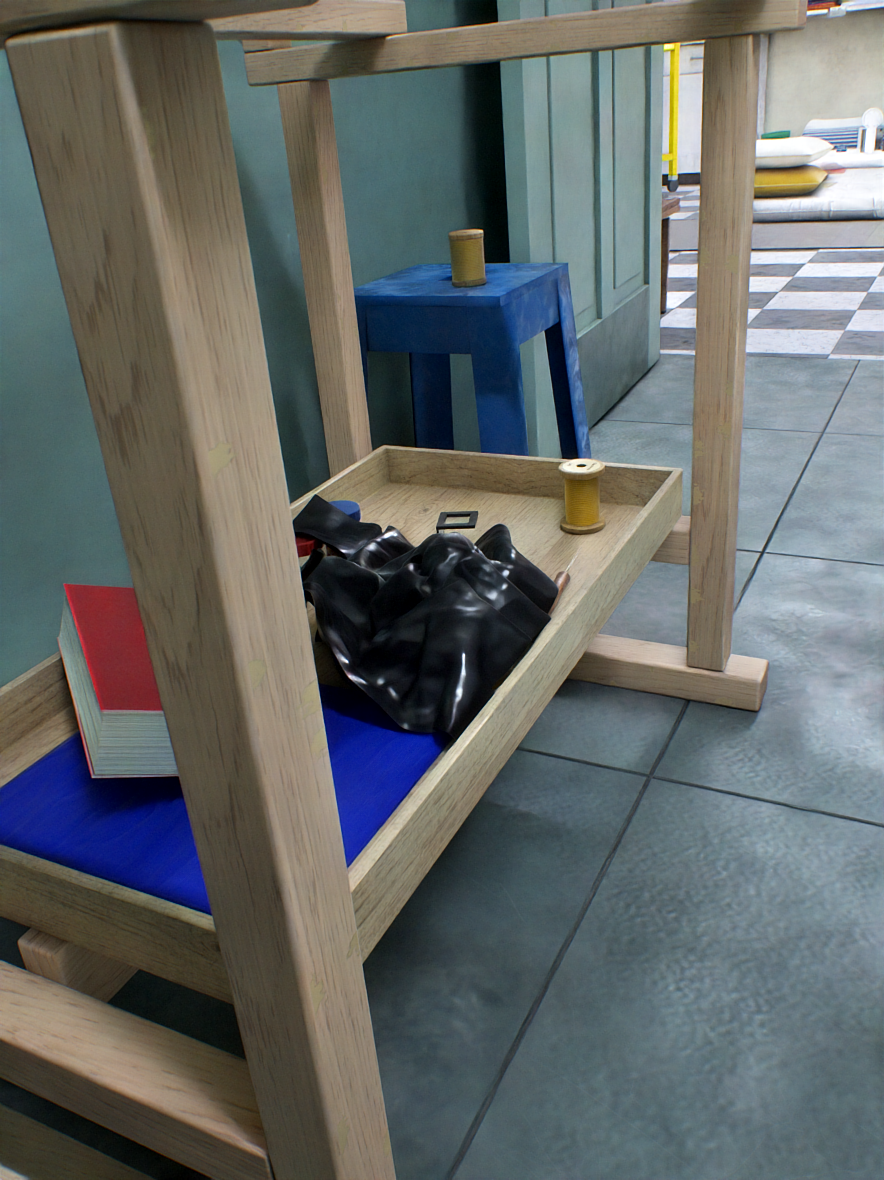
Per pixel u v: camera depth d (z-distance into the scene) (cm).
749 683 107.5
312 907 38.2
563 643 74.3
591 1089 69.8
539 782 101.1
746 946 80.0
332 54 98.9
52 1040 52.3
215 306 28.9
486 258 179.9
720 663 108.6
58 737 73.0
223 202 28.6
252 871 36.7
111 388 29.6
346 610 80.3
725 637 107.5
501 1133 67.4
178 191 27.0
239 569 31.5
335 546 86.8
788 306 288.2
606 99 184.8
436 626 69.4
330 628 72.9
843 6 557.2
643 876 88.0
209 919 49.3
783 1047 71.6
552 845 92.5
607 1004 76.1
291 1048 40.6
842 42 590.0
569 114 169.6
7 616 97.3
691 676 110.3
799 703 109.7
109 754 59.9
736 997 75.7
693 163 608.0
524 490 108.1
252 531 31.8
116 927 52.6
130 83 25.1
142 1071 50.1
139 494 30.9
